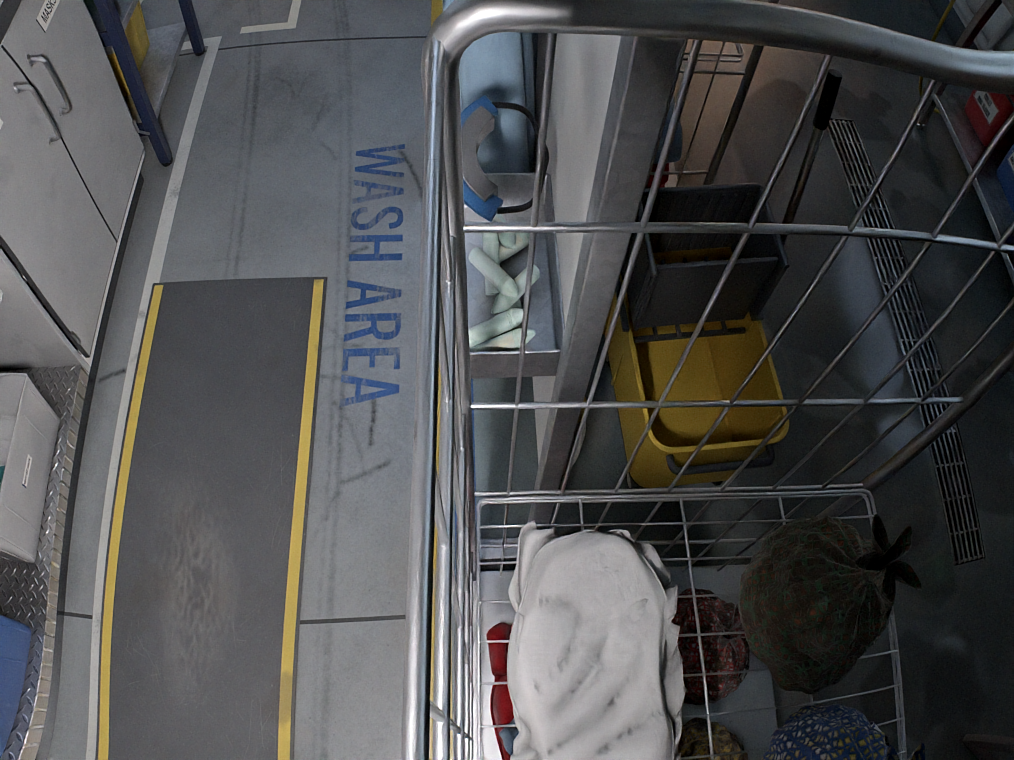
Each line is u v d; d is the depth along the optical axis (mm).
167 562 1672
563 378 887
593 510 1789
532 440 1865
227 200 2171
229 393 1878
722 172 2320
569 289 880
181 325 1962
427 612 242
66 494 1617
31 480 1493
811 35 362
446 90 395
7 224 1309
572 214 838
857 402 803
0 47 1249
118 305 1988
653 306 1519
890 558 747
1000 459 1904
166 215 2137
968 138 2241
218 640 1601
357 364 1940
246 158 2250
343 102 2377
